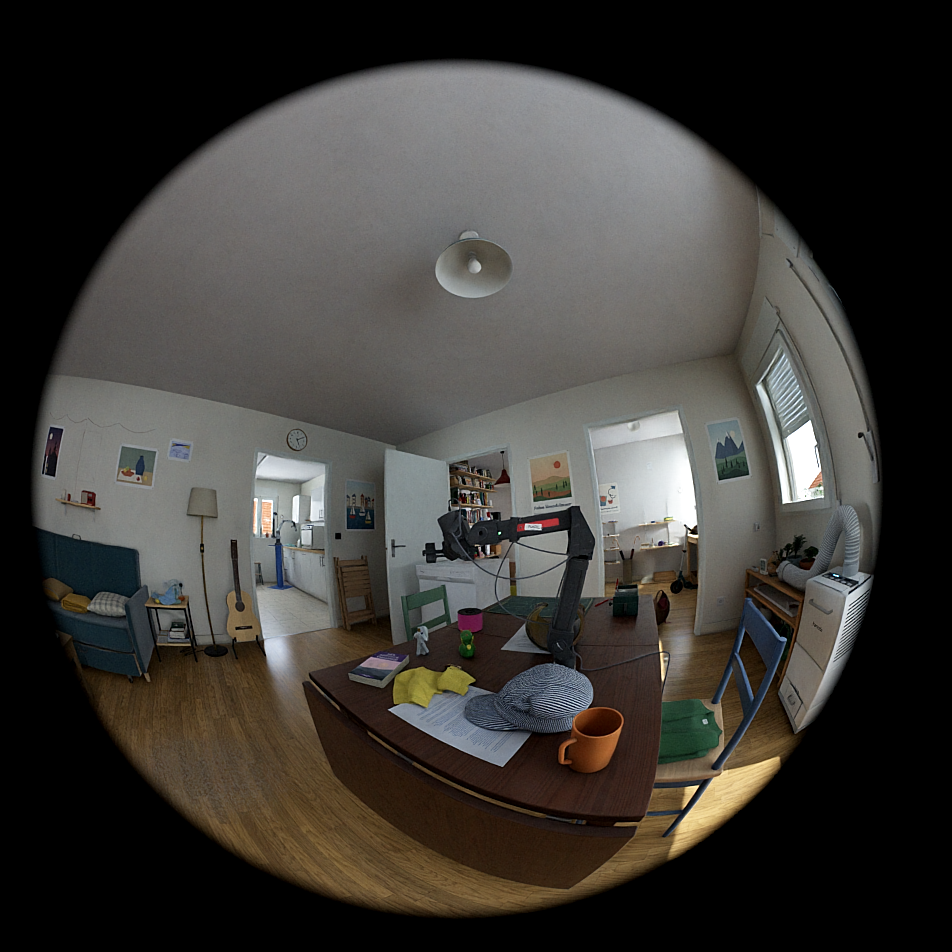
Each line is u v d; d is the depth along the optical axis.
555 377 2.299
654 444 3.920
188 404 1.684
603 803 0.130
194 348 1.160
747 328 0.915
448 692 0.536
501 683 0.565
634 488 4.118
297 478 5.690
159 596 1.129
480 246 0.831
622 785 0.151
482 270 0.961
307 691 0.521
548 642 0.568
